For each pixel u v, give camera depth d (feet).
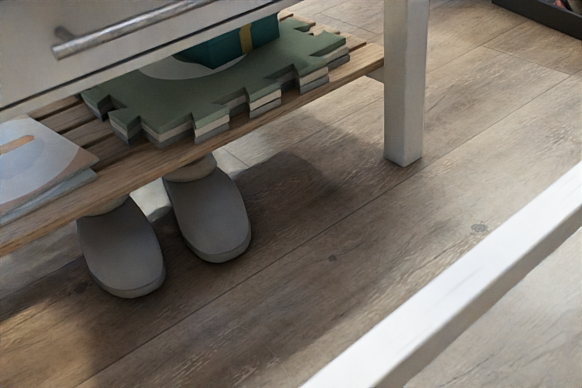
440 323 1.301
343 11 4.541
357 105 3.443
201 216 2.492
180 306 2.384
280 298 2.359
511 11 4.211
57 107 2.686
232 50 2.614
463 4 4.399
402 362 1.243
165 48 1.883
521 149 2.947
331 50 2.673
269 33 2.721
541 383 1.951
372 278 2.389
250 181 2.983
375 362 1.242
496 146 2.989
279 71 2.526
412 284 2.342
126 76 2.628
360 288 2.355
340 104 3.472
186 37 1.919
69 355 2.252
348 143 3.151
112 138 2.424
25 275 2.624
